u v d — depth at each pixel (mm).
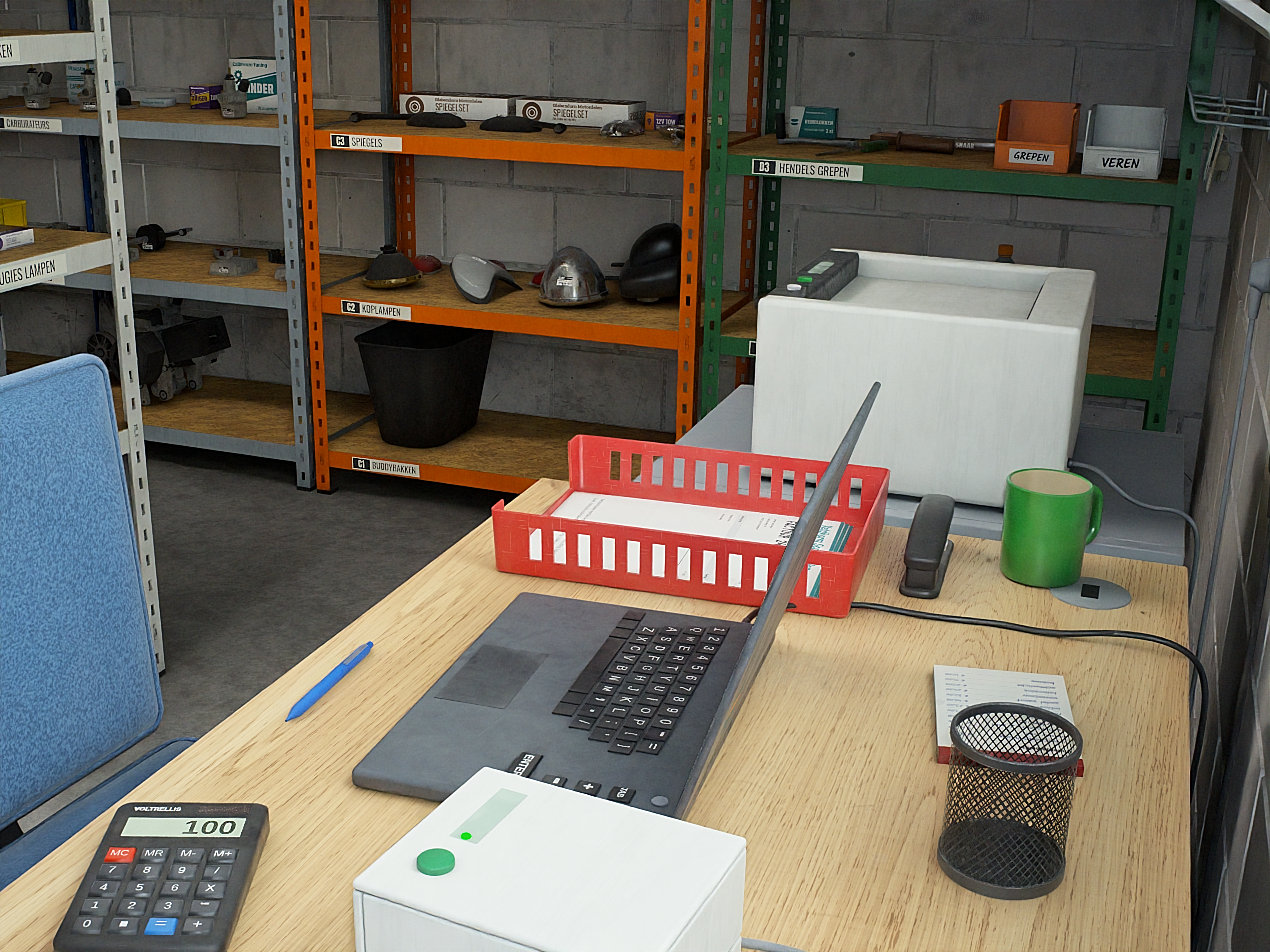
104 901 856
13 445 1380
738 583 1364
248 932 860
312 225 3559
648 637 1220
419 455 3674
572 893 697
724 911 730
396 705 1135
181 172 4198
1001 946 863
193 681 2736
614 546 1446
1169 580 1409
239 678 2753
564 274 3449
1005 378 1588
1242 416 2287
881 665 1221
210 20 4022
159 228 4079
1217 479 2665
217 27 4021
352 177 4023
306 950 845
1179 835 980
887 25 3430
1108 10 3253
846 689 1178
